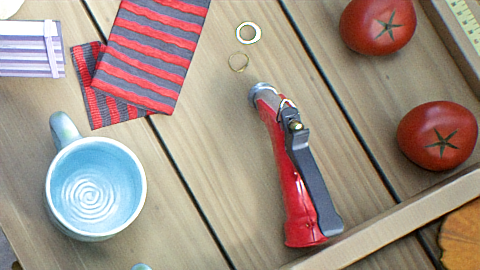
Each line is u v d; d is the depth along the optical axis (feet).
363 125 2.931
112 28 2.949
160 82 2.920
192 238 2.897
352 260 2.730
